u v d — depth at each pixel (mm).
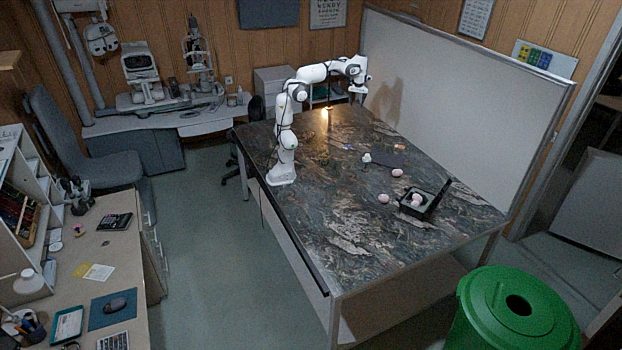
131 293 1868
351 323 2318
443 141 2637
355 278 1877
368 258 1986
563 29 2417
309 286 2536
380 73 3128
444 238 2122
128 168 3127
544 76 1826
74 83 3196
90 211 2355
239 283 2815
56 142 2654
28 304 1805
